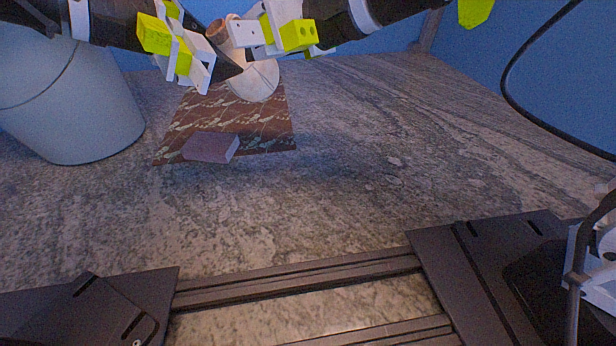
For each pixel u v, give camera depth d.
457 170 0.436
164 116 0.598
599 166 0.437
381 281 0.295
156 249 0.332
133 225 0.362
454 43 0.778
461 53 0.755
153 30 0.187
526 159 0.455
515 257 0.268
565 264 0.196
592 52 0.451
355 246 0.330
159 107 0.632
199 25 0.289
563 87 0.502
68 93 0.376
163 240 0.342
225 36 0.281
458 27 0.754
